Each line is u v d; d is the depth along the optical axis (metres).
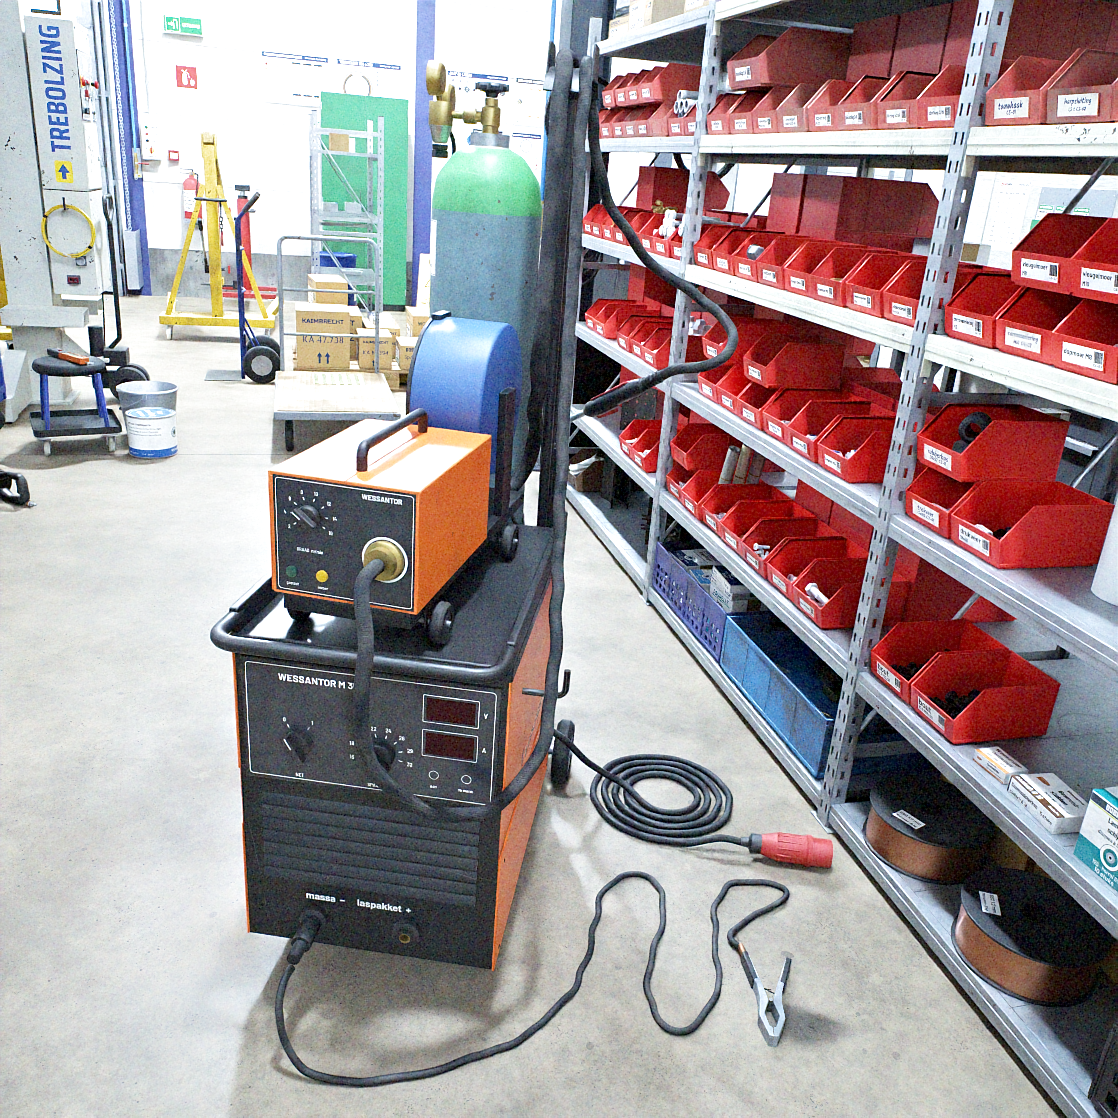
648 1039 1.774
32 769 2.384
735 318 3.086
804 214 2.925
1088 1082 1.673
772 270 2.623
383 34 9.344
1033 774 1.829
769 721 2.691
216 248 7.432
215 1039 1.705
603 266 4.425
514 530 1.941
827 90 2.416
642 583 3.629
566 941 1.985
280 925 1.792
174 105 9.125
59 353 4.671
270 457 4.929
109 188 9.219
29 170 5.133
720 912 2.097
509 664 1.482
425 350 1.774
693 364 2.092
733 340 2.113
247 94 9.242
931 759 1.993
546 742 1.642
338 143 7.117
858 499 2.226
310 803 1.681
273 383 6.480
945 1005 1.902
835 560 2.553
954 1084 1.733
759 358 2.807
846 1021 1.847
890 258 2.277
